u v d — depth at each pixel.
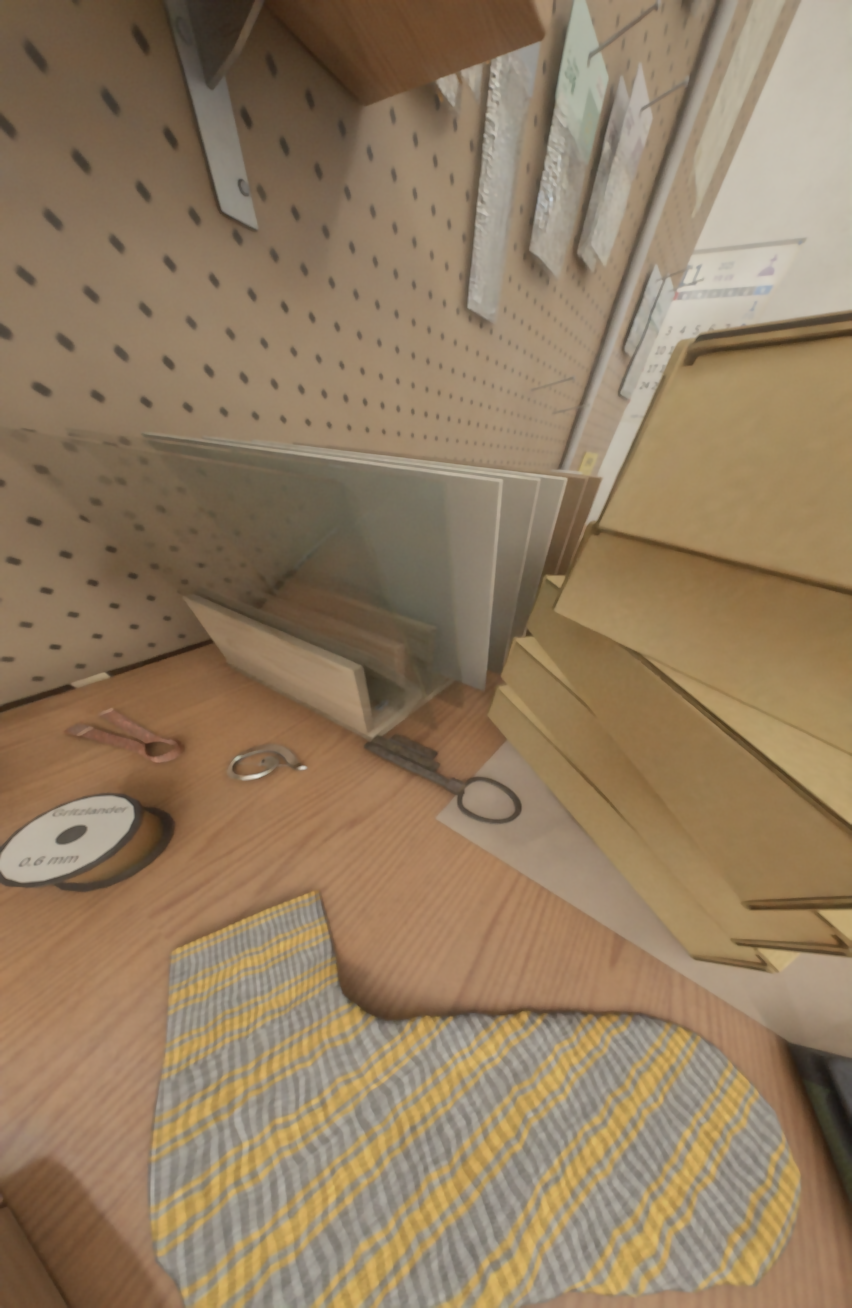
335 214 0.224
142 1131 0.100
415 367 0.333
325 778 0.209
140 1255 0.086
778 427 0.065
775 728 0.092
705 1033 0.128
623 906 0.162
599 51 0.280
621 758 0.148
